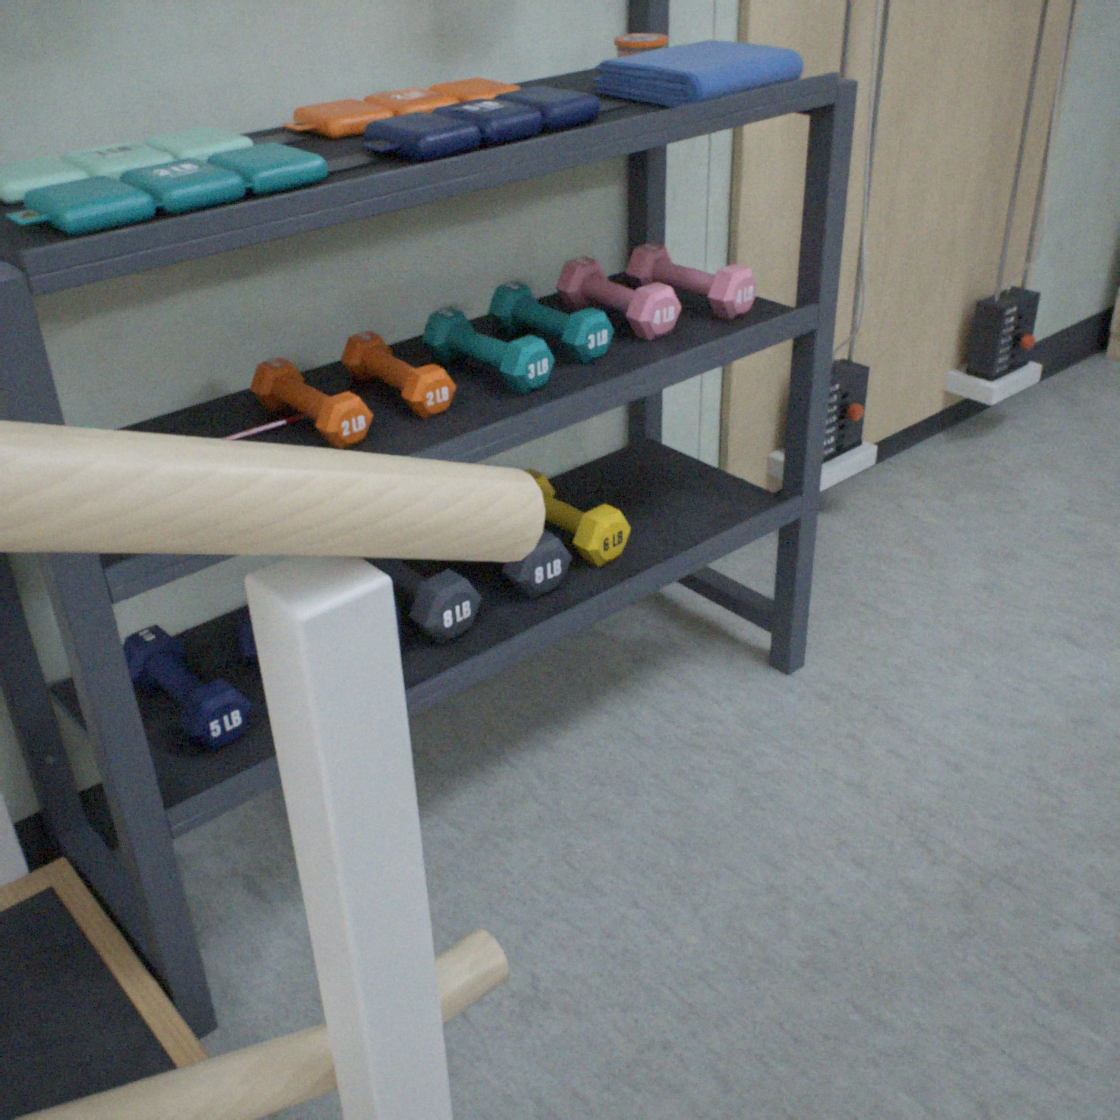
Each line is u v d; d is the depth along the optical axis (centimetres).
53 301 132.2
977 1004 138.3
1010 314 242.2
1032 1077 130.4
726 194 193.7
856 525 230.1
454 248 163.6
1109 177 270.5
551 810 166.8
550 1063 133.3
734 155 190.7
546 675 192.9
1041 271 266.9
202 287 142.5
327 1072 60.1
